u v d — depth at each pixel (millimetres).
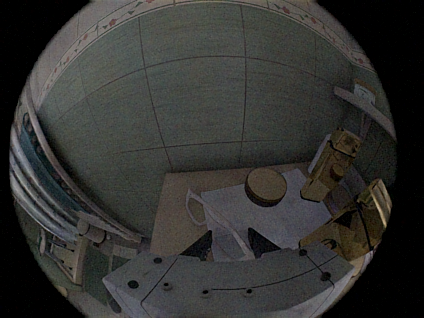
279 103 166
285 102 164
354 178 127
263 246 82
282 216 156
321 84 122
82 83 116
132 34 86
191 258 76
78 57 74
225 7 66
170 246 142
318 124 182
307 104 158
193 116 189
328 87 120
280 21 65
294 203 168
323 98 140
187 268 53
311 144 219
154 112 181
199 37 105
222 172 247
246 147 230
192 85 155
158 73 139
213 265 56
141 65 126
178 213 185
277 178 196
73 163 255
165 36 100
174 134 210
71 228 523
